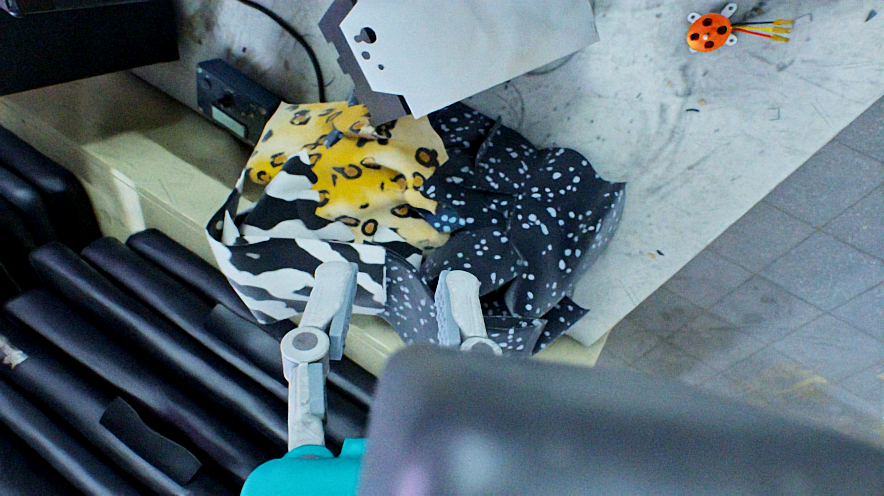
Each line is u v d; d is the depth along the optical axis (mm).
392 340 561
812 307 1248
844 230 1103
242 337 572
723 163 410
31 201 666
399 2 291
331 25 337
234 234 404
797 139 373
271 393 558
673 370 1611
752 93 370
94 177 676
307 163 432
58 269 561
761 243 1214
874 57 323
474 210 441
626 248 508
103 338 566
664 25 372
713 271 1325
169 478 449
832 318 1239
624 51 396
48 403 482
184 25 641
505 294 448
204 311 600
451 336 141
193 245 647
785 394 1448
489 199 445
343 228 435
